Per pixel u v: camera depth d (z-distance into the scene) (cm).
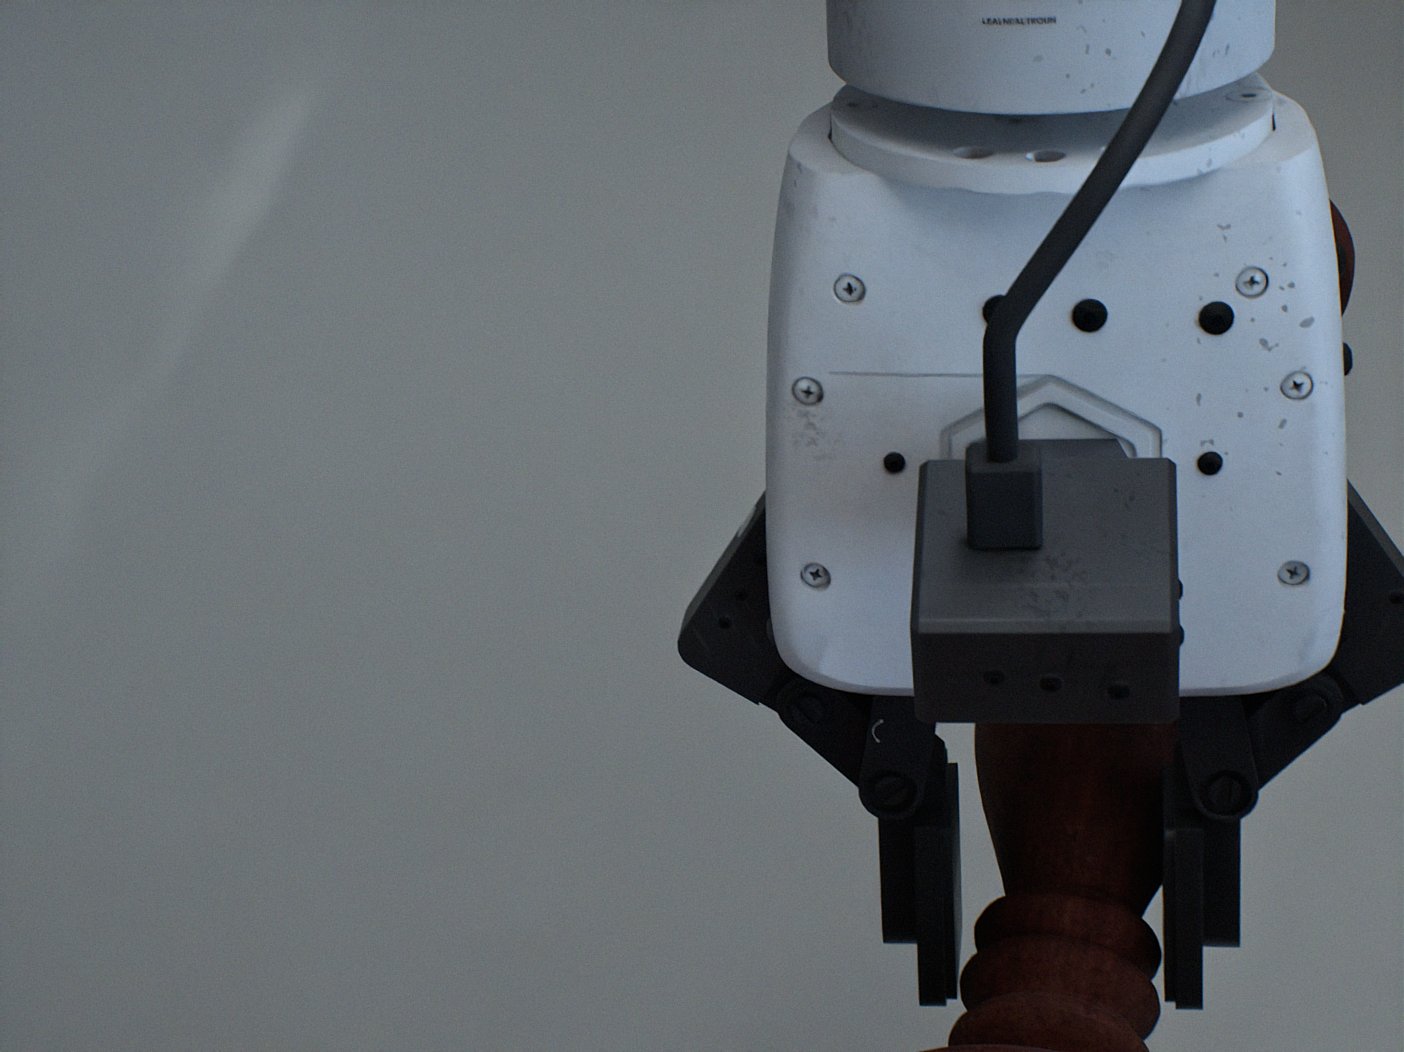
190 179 124.0
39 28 128.5
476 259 121.2
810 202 61.8
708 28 126.4
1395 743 108.1
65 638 113.5
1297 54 123.9
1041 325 61.7
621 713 110.5
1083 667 57.8
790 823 107.9
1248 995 103.7
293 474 116.6
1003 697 58.4
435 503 115.5
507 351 118.9
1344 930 104.7
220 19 128.2
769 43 125.8
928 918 68.0
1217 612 63.6
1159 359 61.8
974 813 107.7
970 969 68.6
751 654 67.3
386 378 118.6
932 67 59.5
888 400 62.6
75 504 116.5
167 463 117.2
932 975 68.5
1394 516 112.8
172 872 108.4
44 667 112.9
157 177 124.2
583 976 105.5
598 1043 104.2
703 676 111.1
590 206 122.2
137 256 122.2
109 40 127.9
